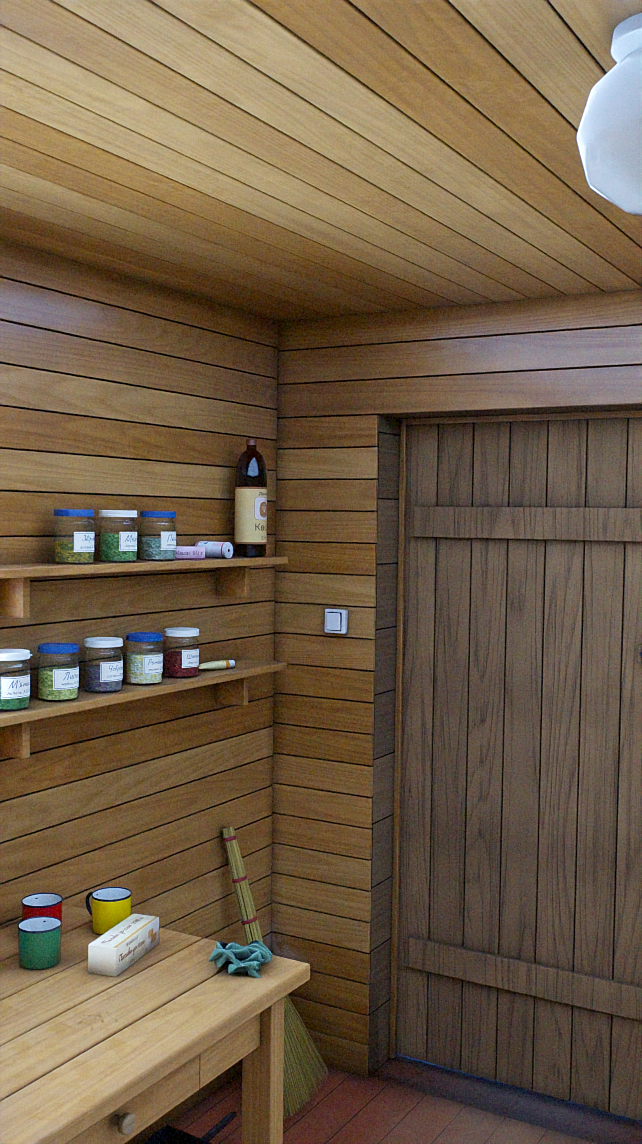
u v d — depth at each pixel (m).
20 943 2.261
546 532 3.141
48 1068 1.854
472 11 1.309
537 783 3.202
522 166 1.876
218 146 1.797
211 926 3.195
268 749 3.420
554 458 3.142
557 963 3.192
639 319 2.847
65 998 2.123
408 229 2.292
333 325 3.286
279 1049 2.281
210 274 2.742
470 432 3.264
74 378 2.629
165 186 2.018
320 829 3.372
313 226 2.279
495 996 3.291
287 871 3.436
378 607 3.277
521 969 3.226
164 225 2.288
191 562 2.799
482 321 3.056
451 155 1.825
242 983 2.203
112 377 2.744
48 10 1.322
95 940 2.261
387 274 2.714
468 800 3.310
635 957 3.081
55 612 2.603
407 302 3.059
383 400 3.214
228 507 3.190
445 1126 3.067
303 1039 3.227
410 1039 3.435
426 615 3.356
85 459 2.672
